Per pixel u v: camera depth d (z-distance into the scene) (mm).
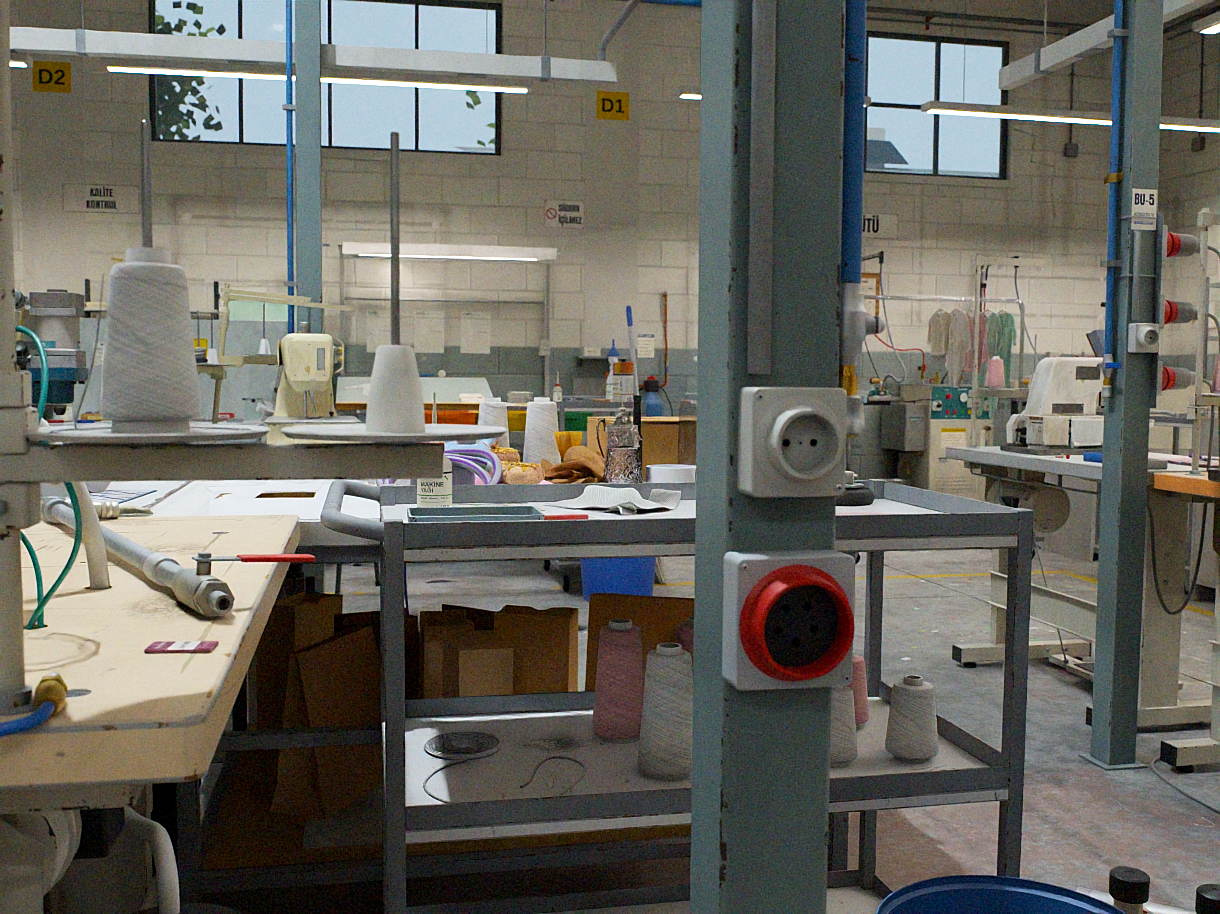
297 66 3741
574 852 1887
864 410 8998
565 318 8478
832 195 790
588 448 2540
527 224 8375
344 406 7360
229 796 2067
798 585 751
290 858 1824
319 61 3754
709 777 833
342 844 1858
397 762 1319
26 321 7742
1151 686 3274
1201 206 8872
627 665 1640
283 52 3820
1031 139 9128
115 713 703
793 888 819
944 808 2697
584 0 8347
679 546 1370
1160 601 3033
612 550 1354
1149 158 2886
